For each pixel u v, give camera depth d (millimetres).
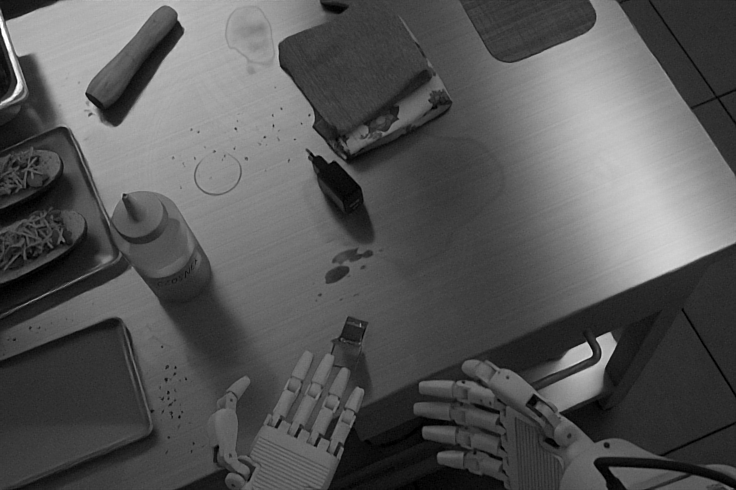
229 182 1123
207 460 994
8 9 1272
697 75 2125
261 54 1191
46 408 1030
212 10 1225
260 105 1162
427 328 1029
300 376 945
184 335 1052
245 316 1054
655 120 1105
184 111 1168
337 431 921
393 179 1105
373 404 1009
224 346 1042
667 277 1040
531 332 1019
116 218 936
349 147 1105
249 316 1053
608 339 1700
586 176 1084
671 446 1813
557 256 1049
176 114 1167
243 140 1144
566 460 685
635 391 1859
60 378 1042
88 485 995
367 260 1067
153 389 1030
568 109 1121
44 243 1070
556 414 718
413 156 1115
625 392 1741
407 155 1116
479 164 1103
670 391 1853
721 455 1798
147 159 1146
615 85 1128
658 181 1074
